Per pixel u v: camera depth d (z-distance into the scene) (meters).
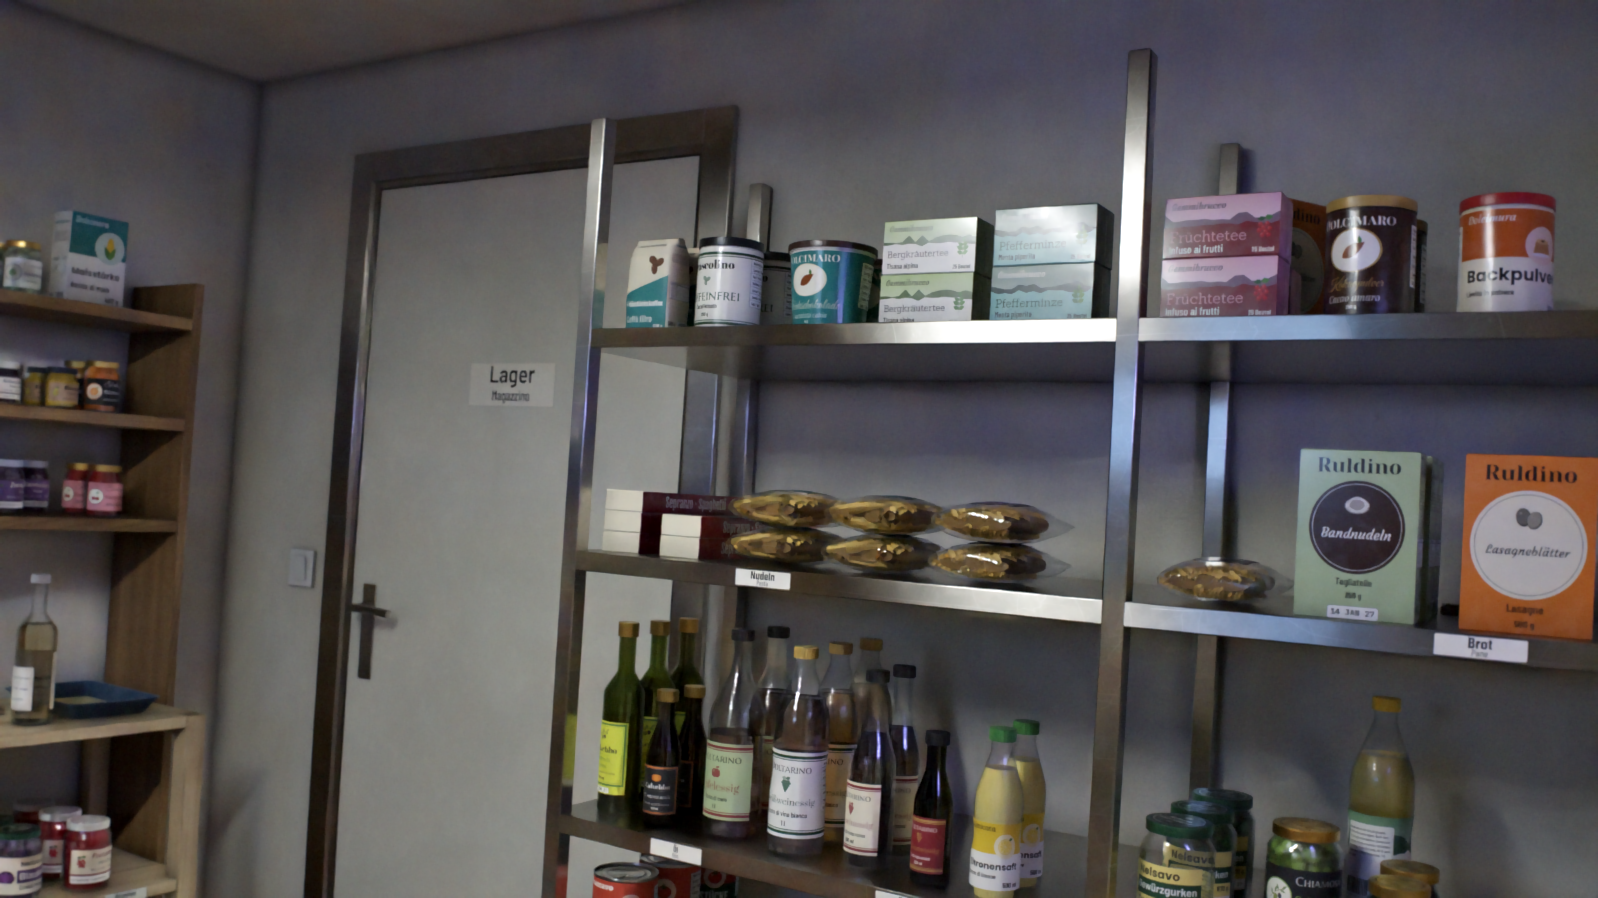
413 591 2.889
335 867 2.968
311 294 3.134
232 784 3.179
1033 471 2.157
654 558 1.950
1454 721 1.808
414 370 2.931
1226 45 2.033
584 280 2.051
